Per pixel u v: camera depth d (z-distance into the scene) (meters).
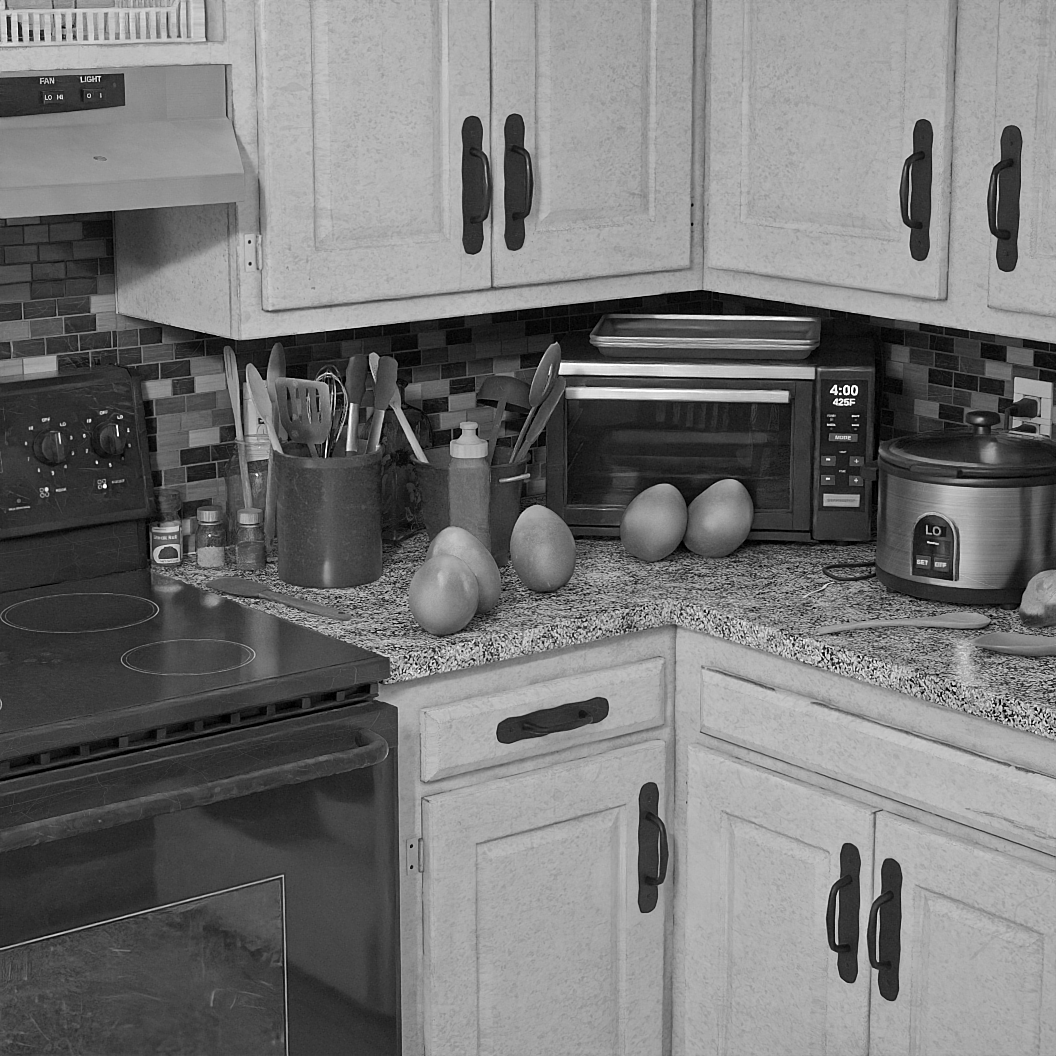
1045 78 3.215
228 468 3.633
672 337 3.694
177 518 3.680
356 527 3.486
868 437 3.657
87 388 3.454
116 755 2.940
